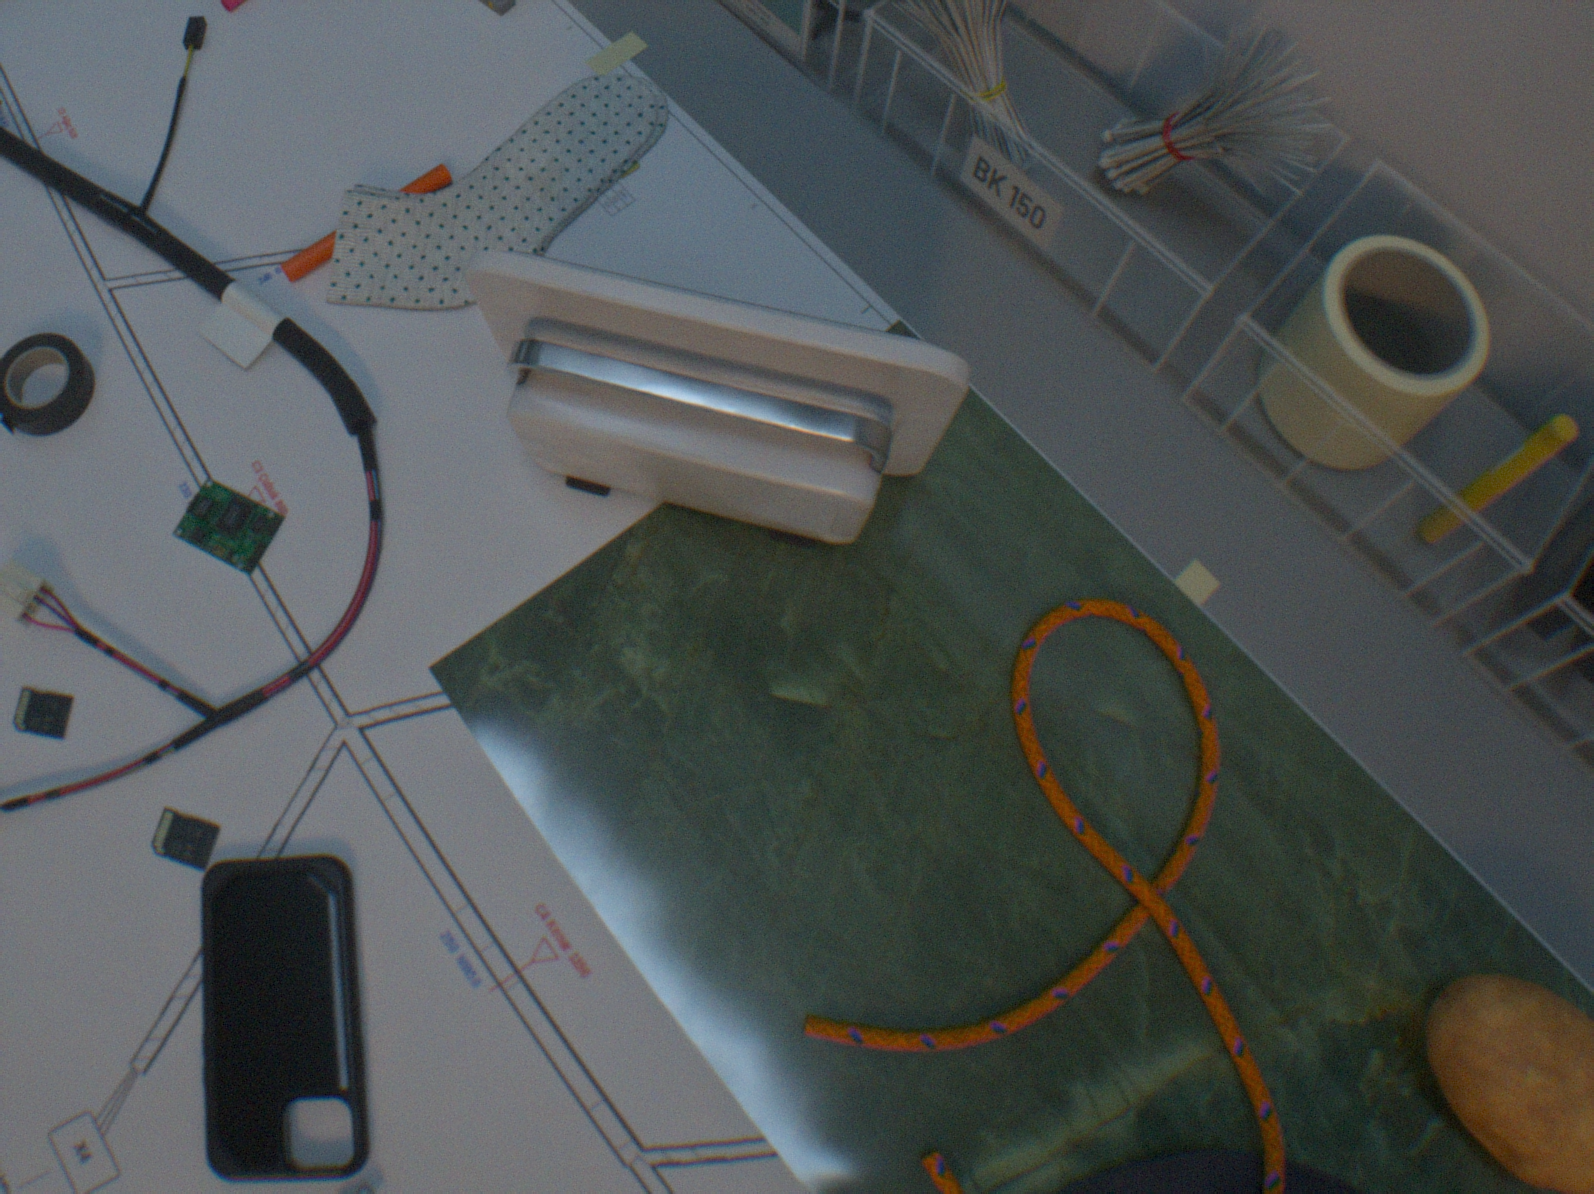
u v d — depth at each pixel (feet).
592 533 2.052
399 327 2.388
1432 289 1.832
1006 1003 1.426
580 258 2.455
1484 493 1.609
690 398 1.708
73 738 1.862
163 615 2.013
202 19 3.007
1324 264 2.202
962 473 2.033
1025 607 1.848
